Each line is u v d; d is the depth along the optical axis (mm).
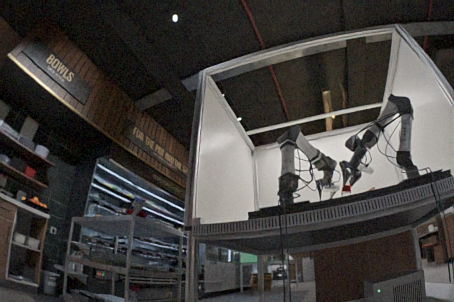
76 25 2009
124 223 1306
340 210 686
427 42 2077
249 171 2077
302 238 1218
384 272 1354
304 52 2516
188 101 3281
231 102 3412
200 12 2126
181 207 4397
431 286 860
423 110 1032
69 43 2146
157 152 3655
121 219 1246
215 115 1546
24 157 1985
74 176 2725
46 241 2034
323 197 1823
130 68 2754
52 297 1475
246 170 1990
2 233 1187
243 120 3803
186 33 2336
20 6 1469
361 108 1742
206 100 1446
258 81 3064
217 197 1309
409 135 756
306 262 7079
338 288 1463
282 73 2922
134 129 3210
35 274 1441
